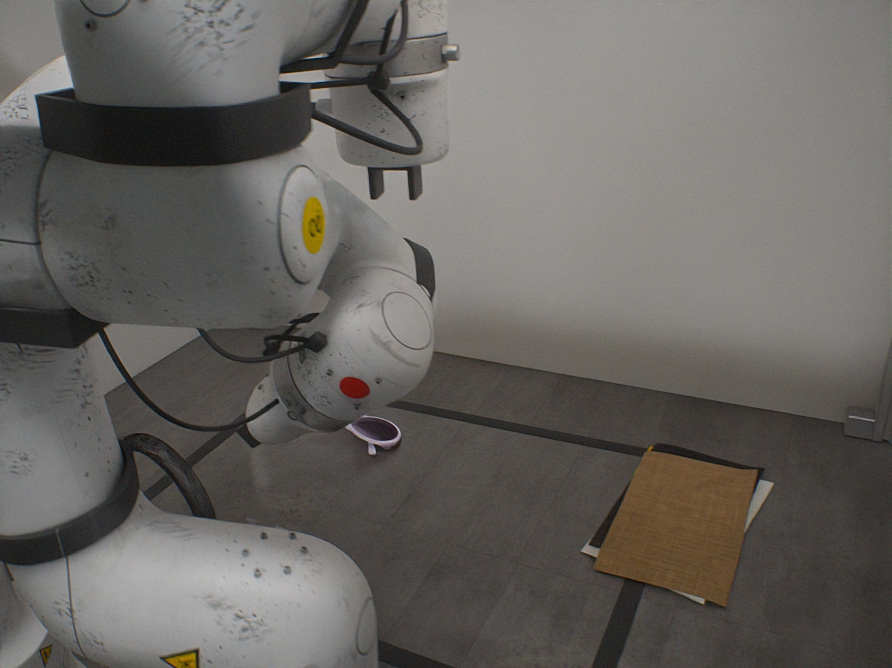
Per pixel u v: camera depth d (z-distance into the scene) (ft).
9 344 1.013
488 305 3.531
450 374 3.564
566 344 3.438
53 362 1.094
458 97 3.170
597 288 3.258
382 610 2.289
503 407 3.282
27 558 1.128
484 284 3.493
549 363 3.519
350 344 1.615
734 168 2.814
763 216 2.840
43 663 1.918
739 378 3.147
